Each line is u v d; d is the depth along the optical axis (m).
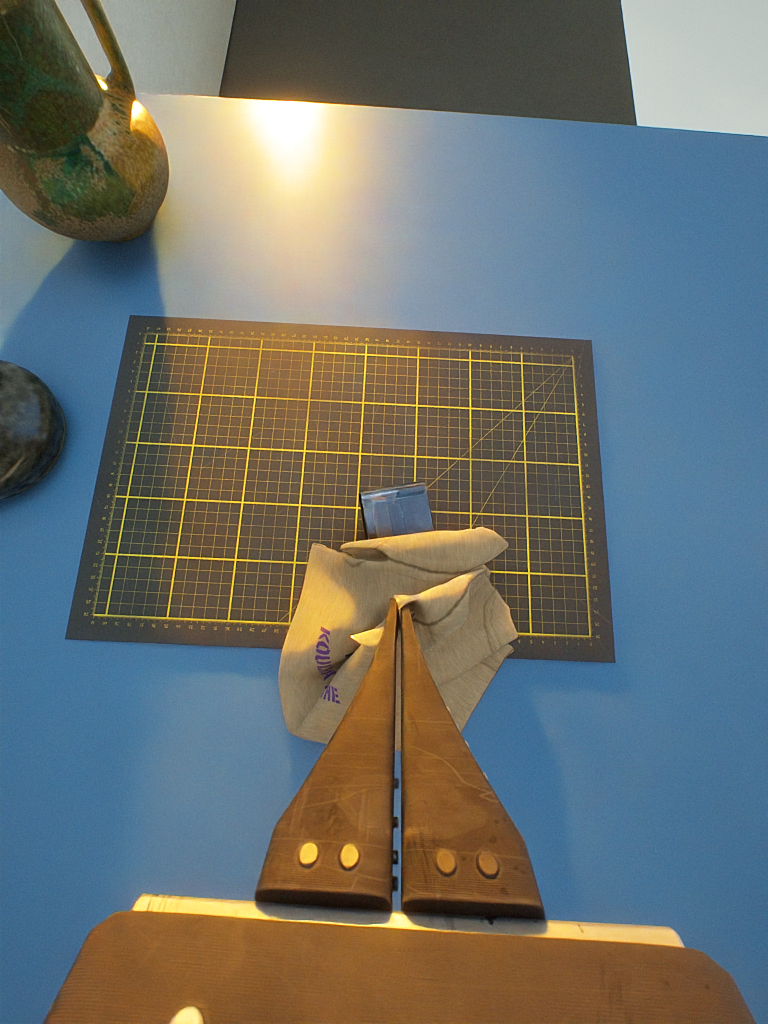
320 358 0.337
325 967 0.059
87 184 0.287
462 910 0.072
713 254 0.373
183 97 0.397
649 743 0.283
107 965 0.060
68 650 0.286
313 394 0.330
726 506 0.322
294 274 0.357
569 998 0.056
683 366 0.347
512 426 0.328
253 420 0.324
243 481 0.313
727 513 0.320
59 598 0.294
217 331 0.340
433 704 0.117
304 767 0.275
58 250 0.356
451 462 0.320
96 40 0.914
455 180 0.383
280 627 0.291
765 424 0.338
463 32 1.691
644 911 0.262
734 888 0.266
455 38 1.682
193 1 1.332
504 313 0.354
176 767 0.273
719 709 0.289
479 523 0.311
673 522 0.318
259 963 0.060
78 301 0.346
